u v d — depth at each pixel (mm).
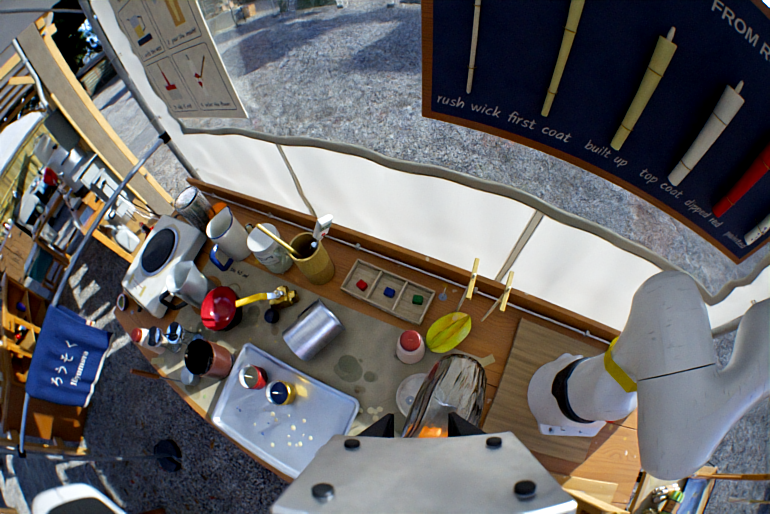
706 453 108
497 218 542
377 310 618
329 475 66
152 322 635
